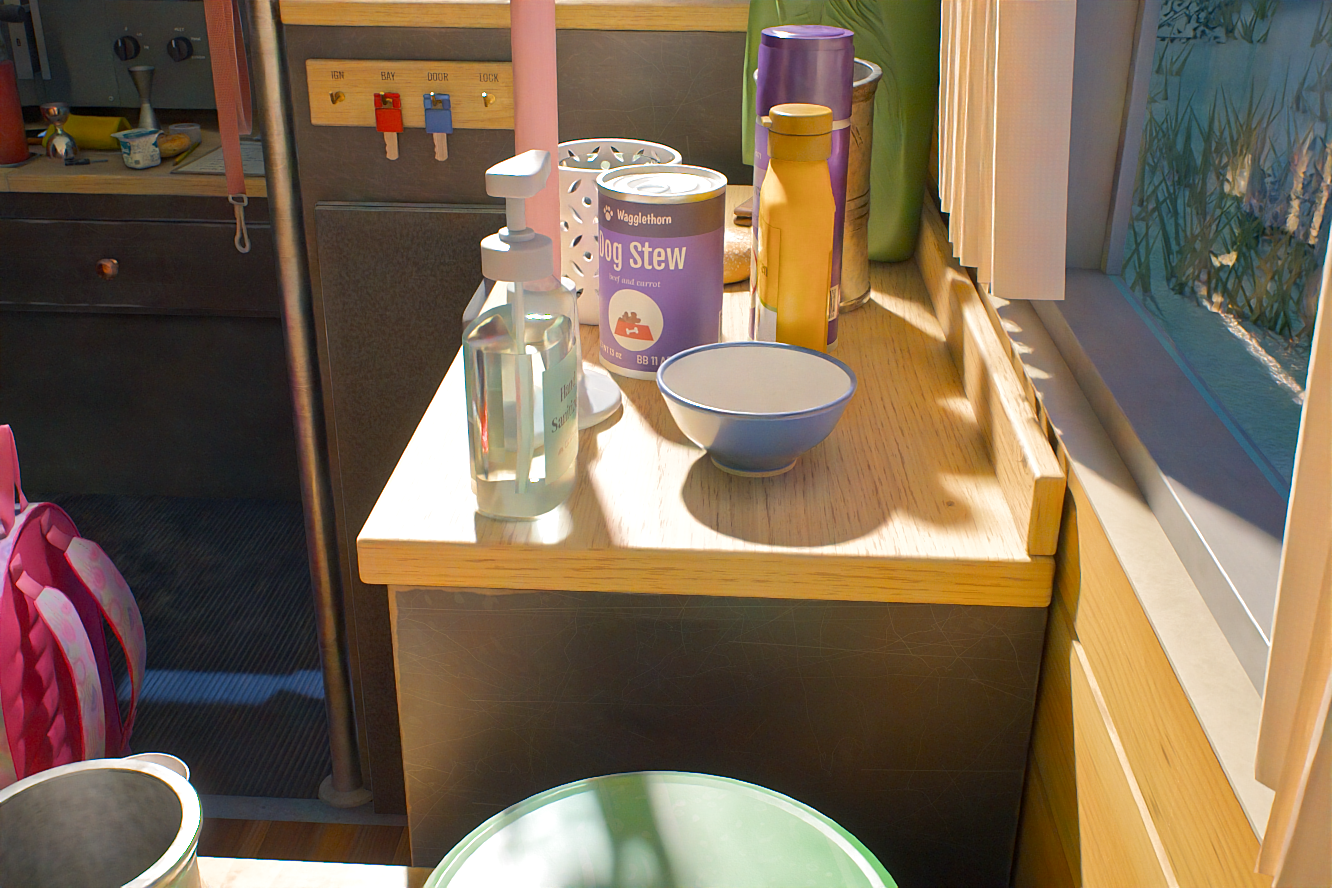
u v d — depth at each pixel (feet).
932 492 2.203
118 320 7.325
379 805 5.195
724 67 4.102
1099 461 1.951
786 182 2.364
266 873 2.125
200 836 5.103
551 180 2.314
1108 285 2.499
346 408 4.521
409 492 2.191
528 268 1.979
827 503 2.165
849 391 2.190
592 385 2.486
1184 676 1.462
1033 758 2.180
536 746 2.205
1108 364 2.136
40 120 7.951
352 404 4.514
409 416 4.521
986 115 2.042
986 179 2.073
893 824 2.228
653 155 3.021
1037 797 2.131
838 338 2.853
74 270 7.014
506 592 2.089
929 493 2.200
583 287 2.880
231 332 7.306
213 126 7.831
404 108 4.167
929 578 2.021
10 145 6.929
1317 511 0.889
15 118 6.920
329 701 5.126
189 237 6.905
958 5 2.288
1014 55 1.919
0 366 7.445
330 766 5.483
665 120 4.178
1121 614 1.709
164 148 7.007
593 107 4.174
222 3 4.104
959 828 2.224
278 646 6.272
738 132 4.180
